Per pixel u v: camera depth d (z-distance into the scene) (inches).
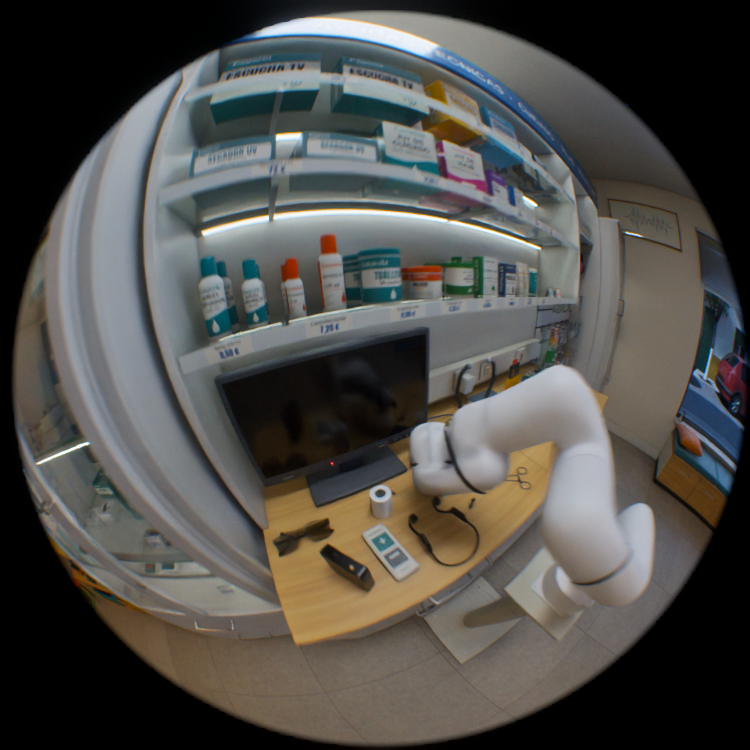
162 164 3.79
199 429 10.69
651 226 20.58
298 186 10.90
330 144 8.70
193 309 12.56
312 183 11.38
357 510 18.13
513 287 23.15
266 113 7.26
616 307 35.79
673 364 29.08
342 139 8.82
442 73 7.06
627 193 22.58
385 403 20.11
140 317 7.23
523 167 17.28
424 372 20.91
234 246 14.76
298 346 21.17
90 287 2.41
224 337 12.13
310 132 7.66
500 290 23.00
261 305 12.73
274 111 6.92
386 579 12.07
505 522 14.87
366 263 14.66
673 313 25.25
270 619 13.64
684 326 21.36
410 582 11.68
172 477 6.61
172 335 8.87
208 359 9.95
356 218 18.66
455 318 29.04
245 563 9.92
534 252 32.88
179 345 9.72
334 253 13.72
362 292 16.16
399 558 12.94
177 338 9.52
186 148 5.46
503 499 17.07
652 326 36.01
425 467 12.91
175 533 5.92
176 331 9.44
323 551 10.71
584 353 48.41
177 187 5.21
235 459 15.20
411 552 14.03
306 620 8.64
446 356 30.74
